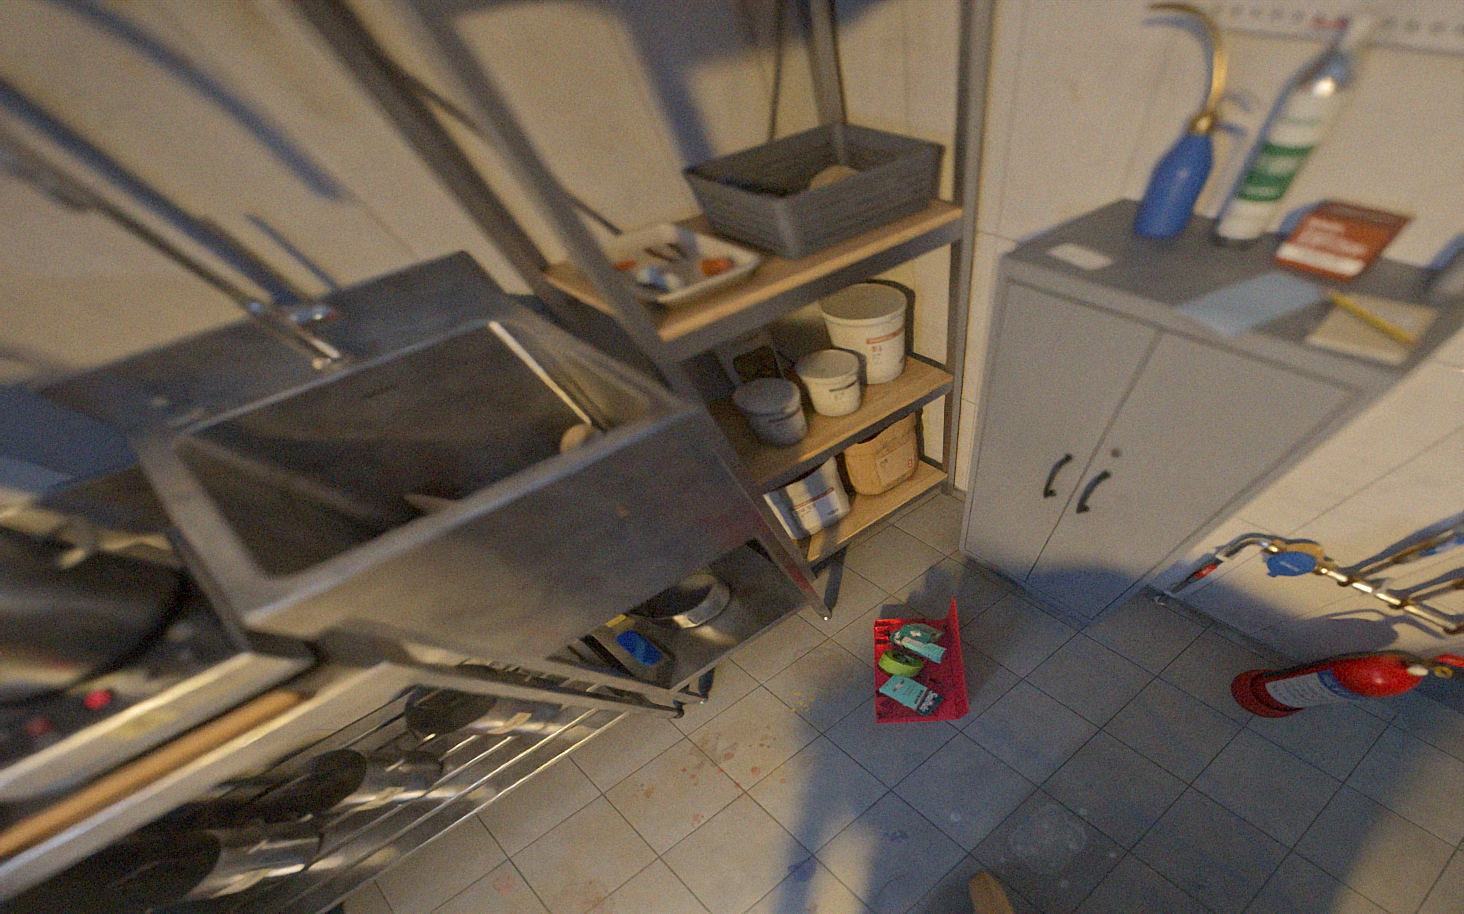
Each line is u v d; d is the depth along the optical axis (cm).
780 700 121.4
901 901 98.0
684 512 63.6
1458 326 46.2
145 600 46.3
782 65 68.3
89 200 35.4
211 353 54.6
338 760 86.0
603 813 109.0
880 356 97.2
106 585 44.3
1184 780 107.7
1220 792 106.2
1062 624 129.1
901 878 100.1
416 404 65.2
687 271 65.2
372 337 61.9
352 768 85.4
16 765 41.0
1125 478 74.0
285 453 60.5
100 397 52.1
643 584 69.4
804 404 102.0
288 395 56.9
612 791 111.4
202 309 52.6
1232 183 56.2
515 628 60.1
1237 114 51.5
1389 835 100.6
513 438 76.1
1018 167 68.8
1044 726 115.2
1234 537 100.7
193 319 52.8
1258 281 51.5
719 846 104.5
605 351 82.2
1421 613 83.5
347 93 48.3
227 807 96.8
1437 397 60.7
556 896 100.9
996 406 78.8
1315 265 51.5
